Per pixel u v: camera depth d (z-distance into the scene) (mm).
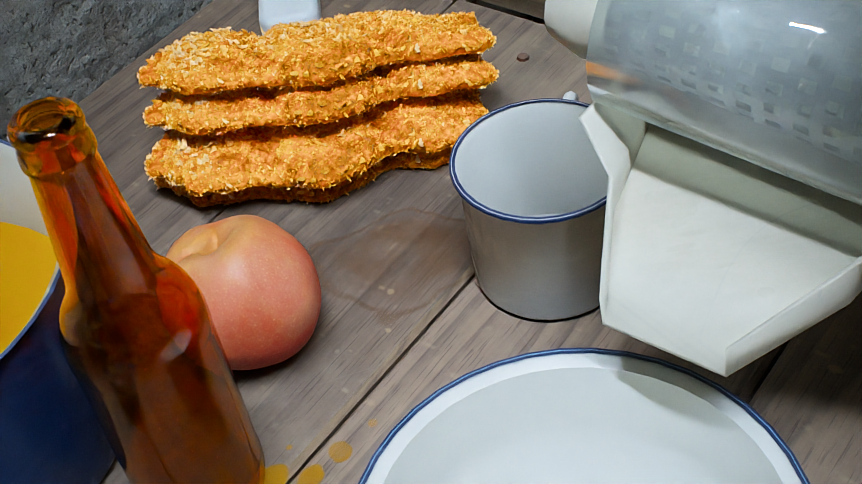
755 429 486
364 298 659
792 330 459
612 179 502
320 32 717
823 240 486
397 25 706
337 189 711
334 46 690
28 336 518
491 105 762
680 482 525
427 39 693
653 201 515
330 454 588
